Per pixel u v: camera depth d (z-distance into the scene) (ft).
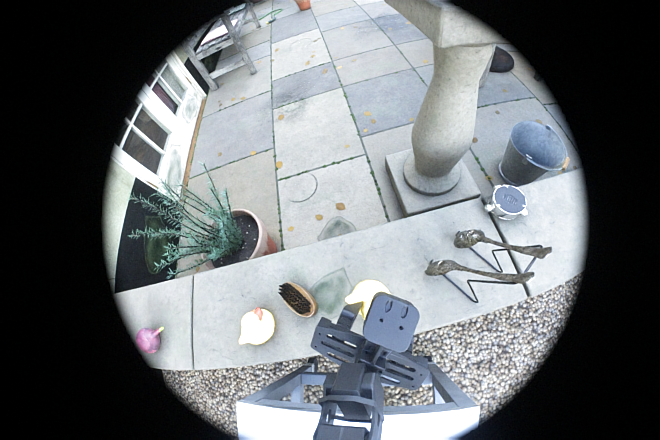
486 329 2.478
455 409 1.053
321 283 1.590
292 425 1.149
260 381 2.697
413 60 5.346
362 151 4.351
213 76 6.262
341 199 3.988
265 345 1.484
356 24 6.830
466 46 1.494
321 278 1.611
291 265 1.697
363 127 4.617
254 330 1.320
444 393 1.425
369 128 4.573
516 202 1.435
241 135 5.307
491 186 3.549
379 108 4.774
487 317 2.531
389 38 6.019
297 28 7.574
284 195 4.267
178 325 1.658
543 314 2.379
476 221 1.566
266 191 4.392
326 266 1.641
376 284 1.261
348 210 3.869
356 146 4.434
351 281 1.562
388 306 0.665
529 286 1.314
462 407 1.061
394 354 0.789
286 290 1.471
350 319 0.954
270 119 5.337
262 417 1.190
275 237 3.918
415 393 2.349
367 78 5.316
